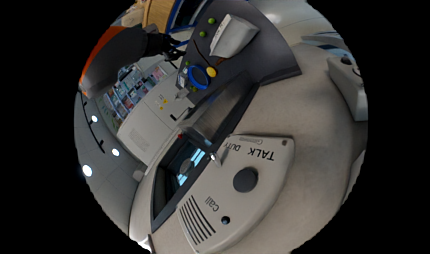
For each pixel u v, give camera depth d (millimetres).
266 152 77
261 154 79
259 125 161
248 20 131
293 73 165
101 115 760
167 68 1805
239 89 281
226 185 77
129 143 620
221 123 236
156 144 833
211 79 479
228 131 214
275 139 79
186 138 694
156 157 795
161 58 1558
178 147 650
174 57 188
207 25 198
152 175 472
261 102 211
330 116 52
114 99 1012
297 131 92
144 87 1603
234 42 162
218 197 70
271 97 193
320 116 68
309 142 68
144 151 731
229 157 108
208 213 57
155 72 1704
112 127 1095
